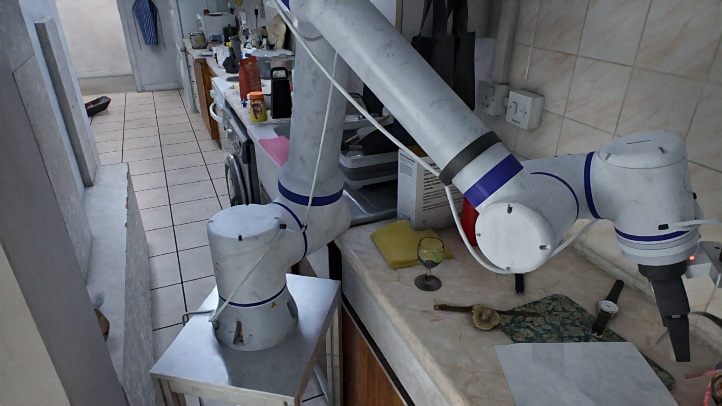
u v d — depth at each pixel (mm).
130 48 6029
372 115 1996
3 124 735
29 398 759
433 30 1244
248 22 4482
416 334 928
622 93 1005
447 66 1304
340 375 1382
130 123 5070
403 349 1037
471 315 979
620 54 992
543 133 1237
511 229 565
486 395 796
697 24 843
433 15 1233
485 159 594
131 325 1596
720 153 848
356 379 1432
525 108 1221
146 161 4088
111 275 1658
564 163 668
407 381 1050
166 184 3662
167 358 1000
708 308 921
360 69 653
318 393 1875
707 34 831
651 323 960
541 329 936
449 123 605
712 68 834
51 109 1611
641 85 962
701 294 928
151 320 2219
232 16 4651
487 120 1441
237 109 2313
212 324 1049
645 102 961
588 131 1104
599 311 980
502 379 827
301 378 953
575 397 787
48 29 2008
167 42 6189
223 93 2700
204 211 3261
